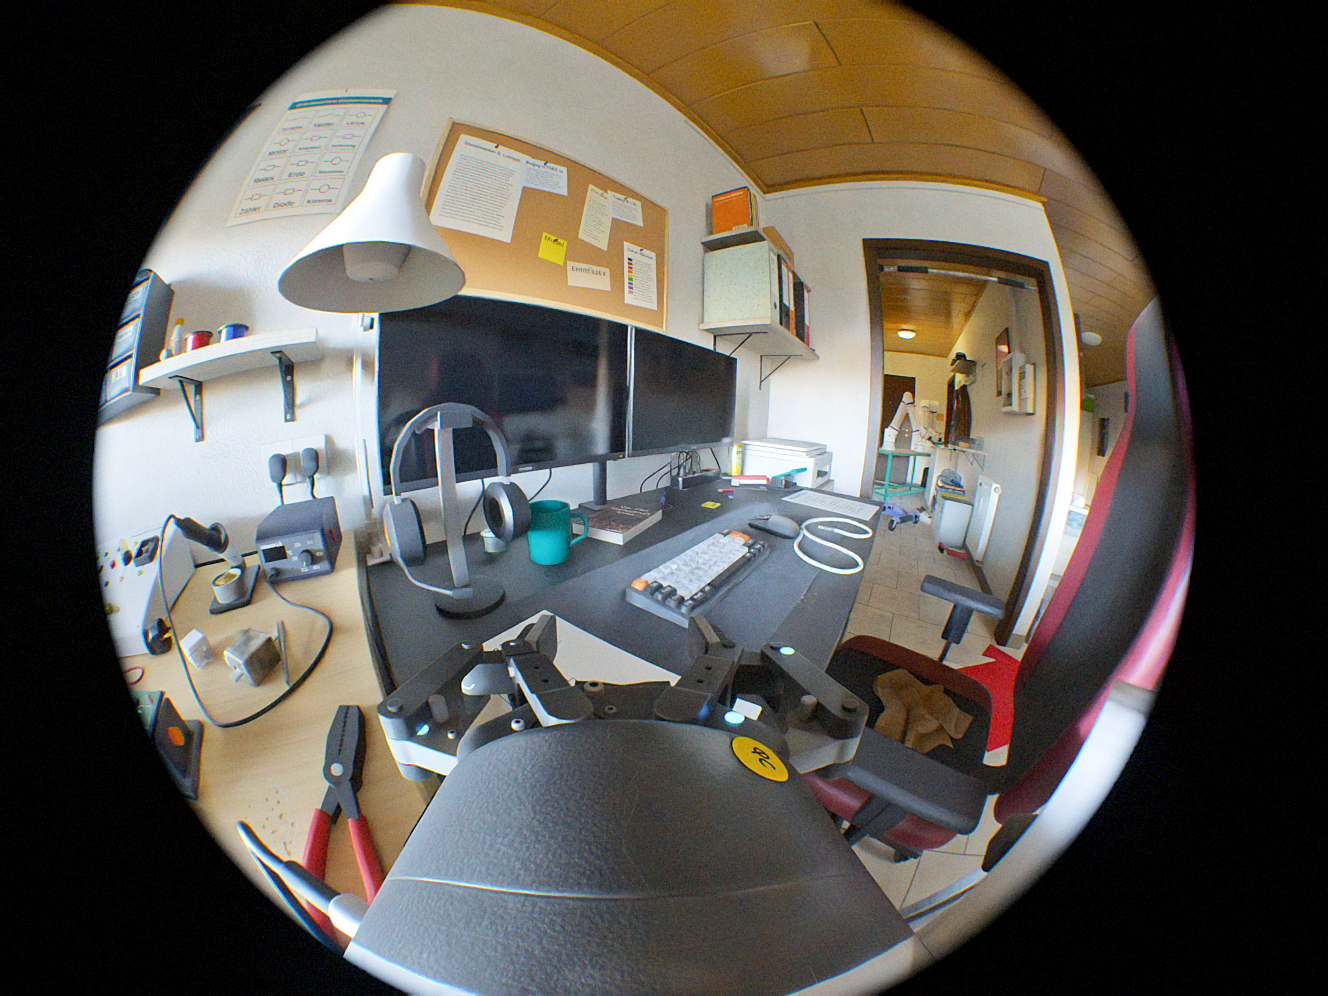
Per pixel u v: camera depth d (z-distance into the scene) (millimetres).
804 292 1294
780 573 544
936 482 3340
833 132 785
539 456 634
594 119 629
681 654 353
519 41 294
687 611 401
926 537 2621
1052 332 615
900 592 1723
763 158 1156
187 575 155
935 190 806
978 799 117
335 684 170
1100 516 190
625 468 1064
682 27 330
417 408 442
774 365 1771
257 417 315
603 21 296
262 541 246
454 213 492
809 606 443
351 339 434
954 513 2272
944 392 4306
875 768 224
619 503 879
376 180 107
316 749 105
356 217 97
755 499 1037
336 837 55
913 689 467
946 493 2553
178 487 168
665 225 962
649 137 802
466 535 674
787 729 77
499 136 469
